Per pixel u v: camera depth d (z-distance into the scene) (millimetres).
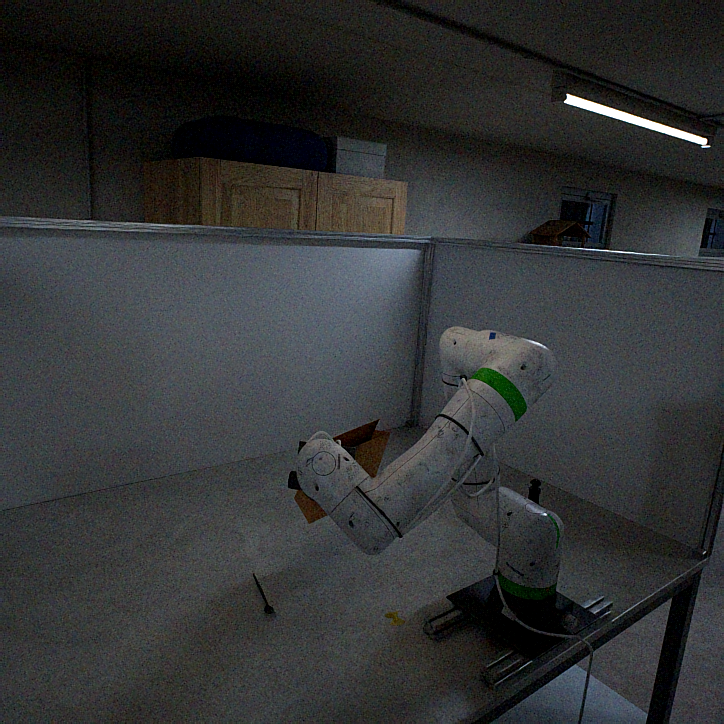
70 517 1747
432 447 1091
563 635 1280
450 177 3606
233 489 1989
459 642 1323
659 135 3163
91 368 1825
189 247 1927
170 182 2272
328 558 1619
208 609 1380
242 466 2175
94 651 1228
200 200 2083
